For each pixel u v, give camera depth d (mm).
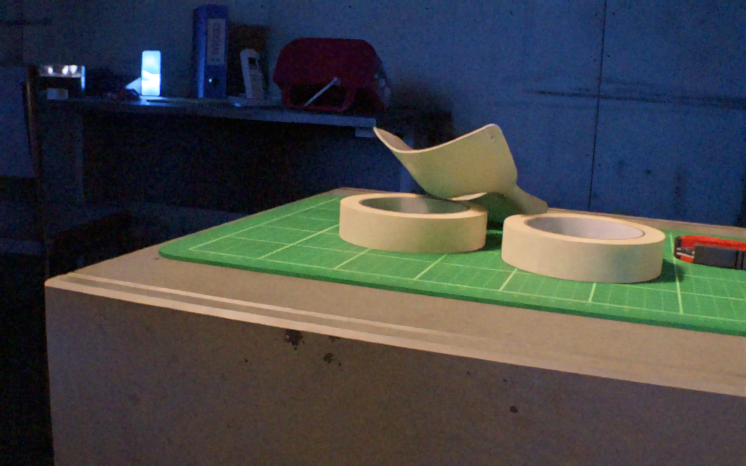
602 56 2623
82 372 437
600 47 2617
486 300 435
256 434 404
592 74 2641
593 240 483
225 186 2935
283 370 393
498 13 2712
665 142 2597
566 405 348
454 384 364
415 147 2543
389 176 2718
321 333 382
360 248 546
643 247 482
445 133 2844
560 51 2664
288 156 2831
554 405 350
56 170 3452
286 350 390
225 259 494
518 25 2697
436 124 2739
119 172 3084
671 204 2622
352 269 486
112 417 435
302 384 390
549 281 479
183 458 423
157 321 413
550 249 487
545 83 2699
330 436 390
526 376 352
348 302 426
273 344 392
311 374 388
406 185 2556
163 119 2979
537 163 2752
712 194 2571
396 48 2853
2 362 2206
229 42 3071
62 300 433
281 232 586
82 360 435
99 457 443
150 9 3166
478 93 2781
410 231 535
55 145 3433
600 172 2685
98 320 427
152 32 3179
